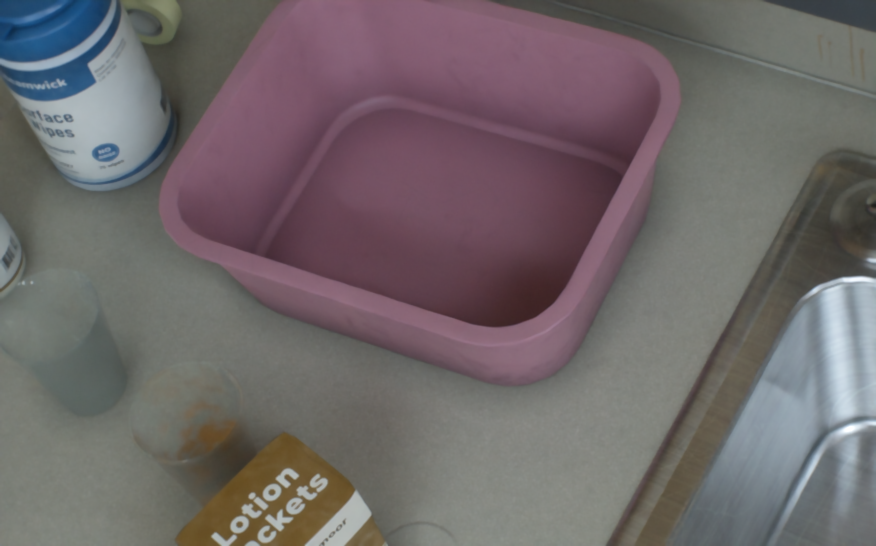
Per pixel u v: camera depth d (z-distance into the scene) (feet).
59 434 4.857
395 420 4.691
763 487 4.802
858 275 4.652
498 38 4.862
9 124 5.456
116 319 5.016
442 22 4.919
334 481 4.175
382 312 4.405
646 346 4.668
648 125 4.757
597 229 4.414
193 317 4.973
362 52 5.119
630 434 4.548
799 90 4.991
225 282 5.013
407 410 4.700
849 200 4.742
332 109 5.185
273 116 4.989
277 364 4.845
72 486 4.767
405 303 4.407
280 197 5.077
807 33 4.877
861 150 4.854
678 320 4.690
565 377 4.665
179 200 4.709
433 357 4.673
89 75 4.899
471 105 5.094
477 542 4.473
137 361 4.932
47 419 4.889
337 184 5.103
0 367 5.005
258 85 4.915
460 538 4.487
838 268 4.673
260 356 4.868
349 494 4.150
